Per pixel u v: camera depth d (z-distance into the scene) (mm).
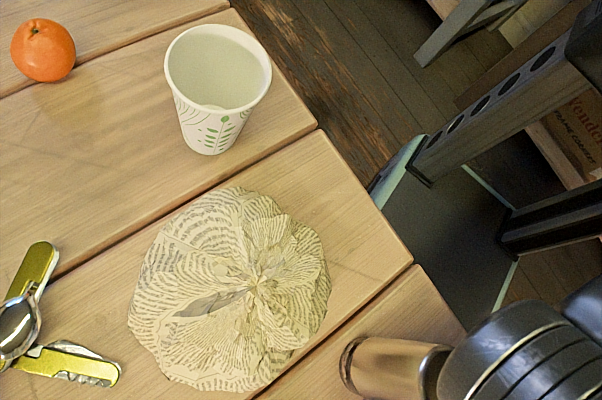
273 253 297
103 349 298
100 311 306
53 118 340
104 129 352
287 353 297
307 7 1527
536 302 161
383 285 393
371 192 1163
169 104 380
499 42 1856
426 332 391
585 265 1582
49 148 331
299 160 406
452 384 154
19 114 330
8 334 251
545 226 966
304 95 1389
